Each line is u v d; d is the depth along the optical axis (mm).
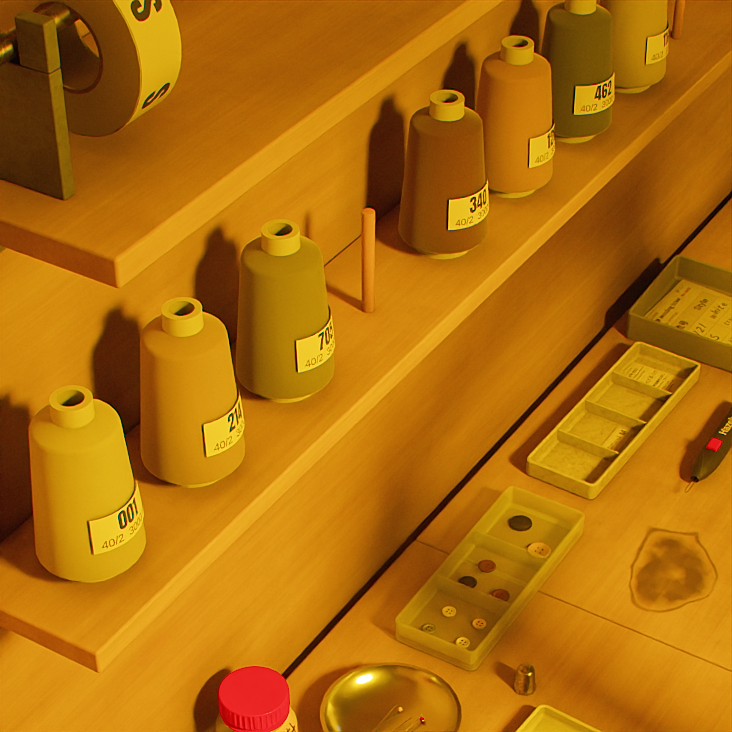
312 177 1172
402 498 1504
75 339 1013
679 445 1629
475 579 1488
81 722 1184
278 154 839
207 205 804
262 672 1310
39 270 959
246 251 1064
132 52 769
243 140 833
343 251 1243
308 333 1080
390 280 1218
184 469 1037
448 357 1475
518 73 1229
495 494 1576
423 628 1446
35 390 998
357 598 1503
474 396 1555
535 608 1474
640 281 1818
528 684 1398
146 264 780
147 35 770
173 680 1274
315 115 855
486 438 1616
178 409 1011
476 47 1302
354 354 1156
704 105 1783
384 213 1279
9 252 930
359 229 1256
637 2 1355
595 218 1642
